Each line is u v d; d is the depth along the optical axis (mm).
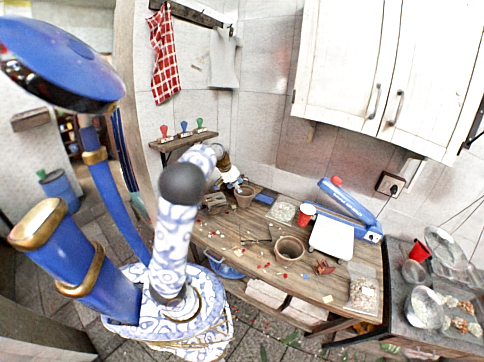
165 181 250
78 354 325
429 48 198
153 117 553
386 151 605
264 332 811
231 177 674
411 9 167
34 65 76
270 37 635
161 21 349
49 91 108
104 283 284
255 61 739
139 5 281
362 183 734
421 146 328
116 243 1269
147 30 359
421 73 247
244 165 1103
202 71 655
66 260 190
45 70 91
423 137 318
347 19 283
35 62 76
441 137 281
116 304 304
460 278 383
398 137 363
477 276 334
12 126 644
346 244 592
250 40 689
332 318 870
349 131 670
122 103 530
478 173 337
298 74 444
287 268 572
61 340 297
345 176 772
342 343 537
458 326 204
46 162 1198
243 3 581
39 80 90
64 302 618
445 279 414
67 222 217
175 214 265
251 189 891
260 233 730
